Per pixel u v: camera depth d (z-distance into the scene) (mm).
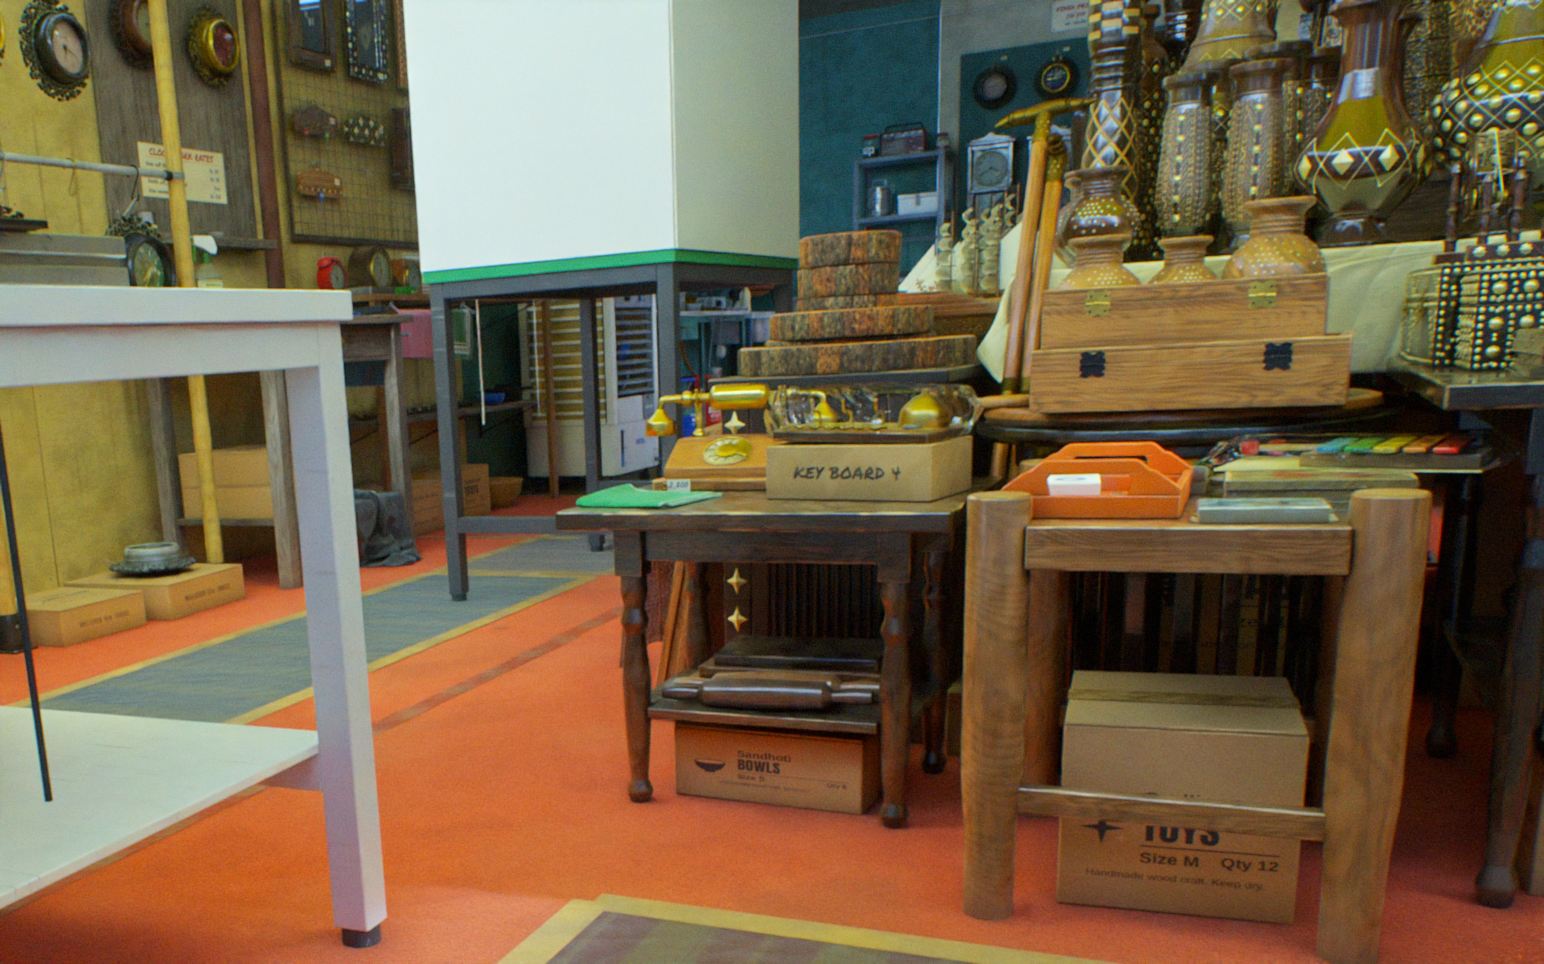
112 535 4219
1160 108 2991
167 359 1216
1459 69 2016
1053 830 1812
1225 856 1503
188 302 1221
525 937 1582
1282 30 7260
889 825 1853
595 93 3212
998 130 7968
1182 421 1695
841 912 1598
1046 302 1736
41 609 3455
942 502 1754
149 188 4243
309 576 1489
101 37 4032
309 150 4954
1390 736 1327
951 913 1577
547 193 3323
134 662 3212
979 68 7938
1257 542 1346
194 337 1246
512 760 2266
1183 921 1520
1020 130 7917
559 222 3326
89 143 4036
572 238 3320
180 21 4316
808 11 8319
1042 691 1814
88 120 4027
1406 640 1306
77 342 1120
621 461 6211
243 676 2994
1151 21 2968
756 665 2018
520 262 3398
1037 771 1846
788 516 1754
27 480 3913
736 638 2136
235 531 4729
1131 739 1513
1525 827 1561
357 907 1567
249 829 2008
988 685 1484
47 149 3900
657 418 2146
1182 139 2179
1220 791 1489
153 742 1581
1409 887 1571
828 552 1812
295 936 1624
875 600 2203
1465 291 1576
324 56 4902
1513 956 1394
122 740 1598
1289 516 1348
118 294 1143
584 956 1521
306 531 1477
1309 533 1325
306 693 2803
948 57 8009
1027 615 1476
